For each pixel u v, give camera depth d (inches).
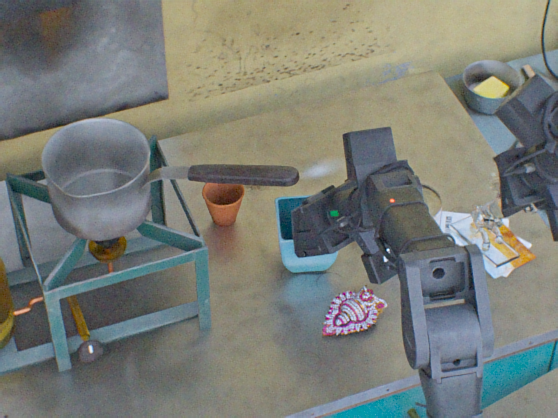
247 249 76.52
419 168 81.20
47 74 78.59
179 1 78.74
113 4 76.84
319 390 69.69
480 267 54.96
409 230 57.95
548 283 74.89
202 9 79.82
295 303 73.77
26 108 79.78
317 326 72.66
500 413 68.71
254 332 72.34
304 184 80.17
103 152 69.89
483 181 80.47
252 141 82.73
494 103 87.08
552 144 62.30
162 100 83.48
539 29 92.23
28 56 77.13
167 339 71.95
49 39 76.85
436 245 56.01
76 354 71.18
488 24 89.97
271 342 71.87
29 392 69.41
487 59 92.38
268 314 73.21
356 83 89.18
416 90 86.17
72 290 66.22
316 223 68.55
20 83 78.28
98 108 81.95
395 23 86.65
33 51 77.01
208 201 75.92
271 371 70.52
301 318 73.04
